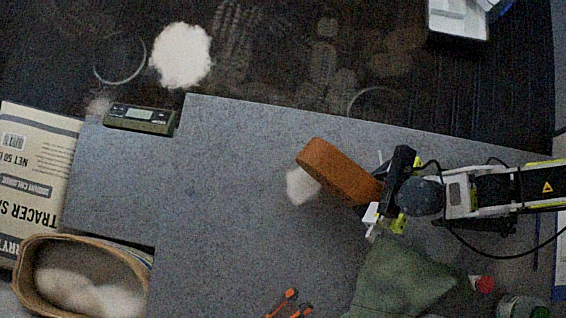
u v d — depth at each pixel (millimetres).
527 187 680
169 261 981
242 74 1957
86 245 1206
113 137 1372
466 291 951
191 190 989
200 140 1028
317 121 1039
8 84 1945
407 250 976
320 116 1041
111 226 1325
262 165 1020
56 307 1178
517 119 1940
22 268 1103
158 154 1364
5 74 1954
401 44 1992
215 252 986
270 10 2012
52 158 1439
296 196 1009
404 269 981
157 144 1370
